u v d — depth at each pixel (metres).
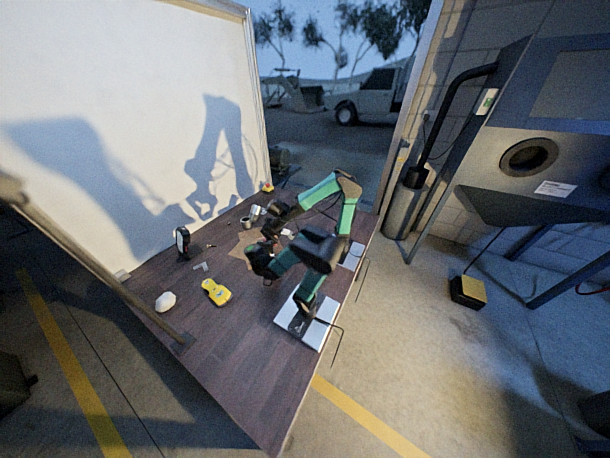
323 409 1.016
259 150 1.398
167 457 0.892
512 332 1.314
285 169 2.208
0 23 0.466
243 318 0.711
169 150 0.878
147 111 0.763
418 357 1.202
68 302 1.530
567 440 0.921
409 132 1.608
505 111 0.988
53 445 0.925
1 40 0.474
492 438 0.928
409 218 1.878
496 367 1.156
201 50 0.862
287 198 1.435
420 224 2.149
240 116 1.155
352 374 1.136
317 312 0.714
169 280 0.852
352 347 1.251
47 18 0.516
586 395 1.050
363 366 1.167
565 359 1.185
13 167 0.543
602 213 1.022
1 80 0.490
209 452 0.903
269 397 0.533
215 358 0.609
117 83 0.667
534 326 1.344
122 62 0.661
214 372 0.580
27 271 1.788
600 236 1.455
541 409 1.008
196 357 0.612
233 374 0.576
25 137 0.544
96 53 0.607
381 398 1.049
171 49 0.769
